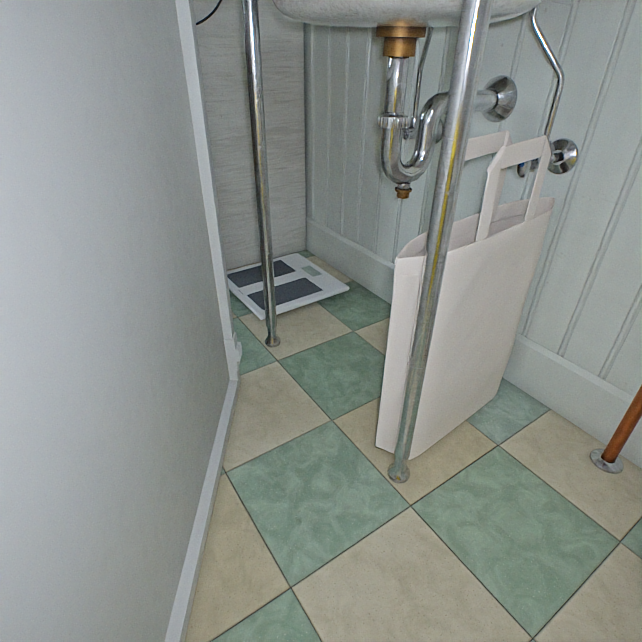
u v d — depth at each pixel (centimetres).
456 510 68.9
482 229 56.9
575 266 76.0
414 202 104.4
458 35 39.0
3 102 24.5
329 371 97.9
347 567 61.1
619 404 76.0
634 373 72.9
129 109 41.6
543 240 73.8
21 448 26.2
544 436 82.2
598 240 71.3
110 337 37.9
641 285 68.0
